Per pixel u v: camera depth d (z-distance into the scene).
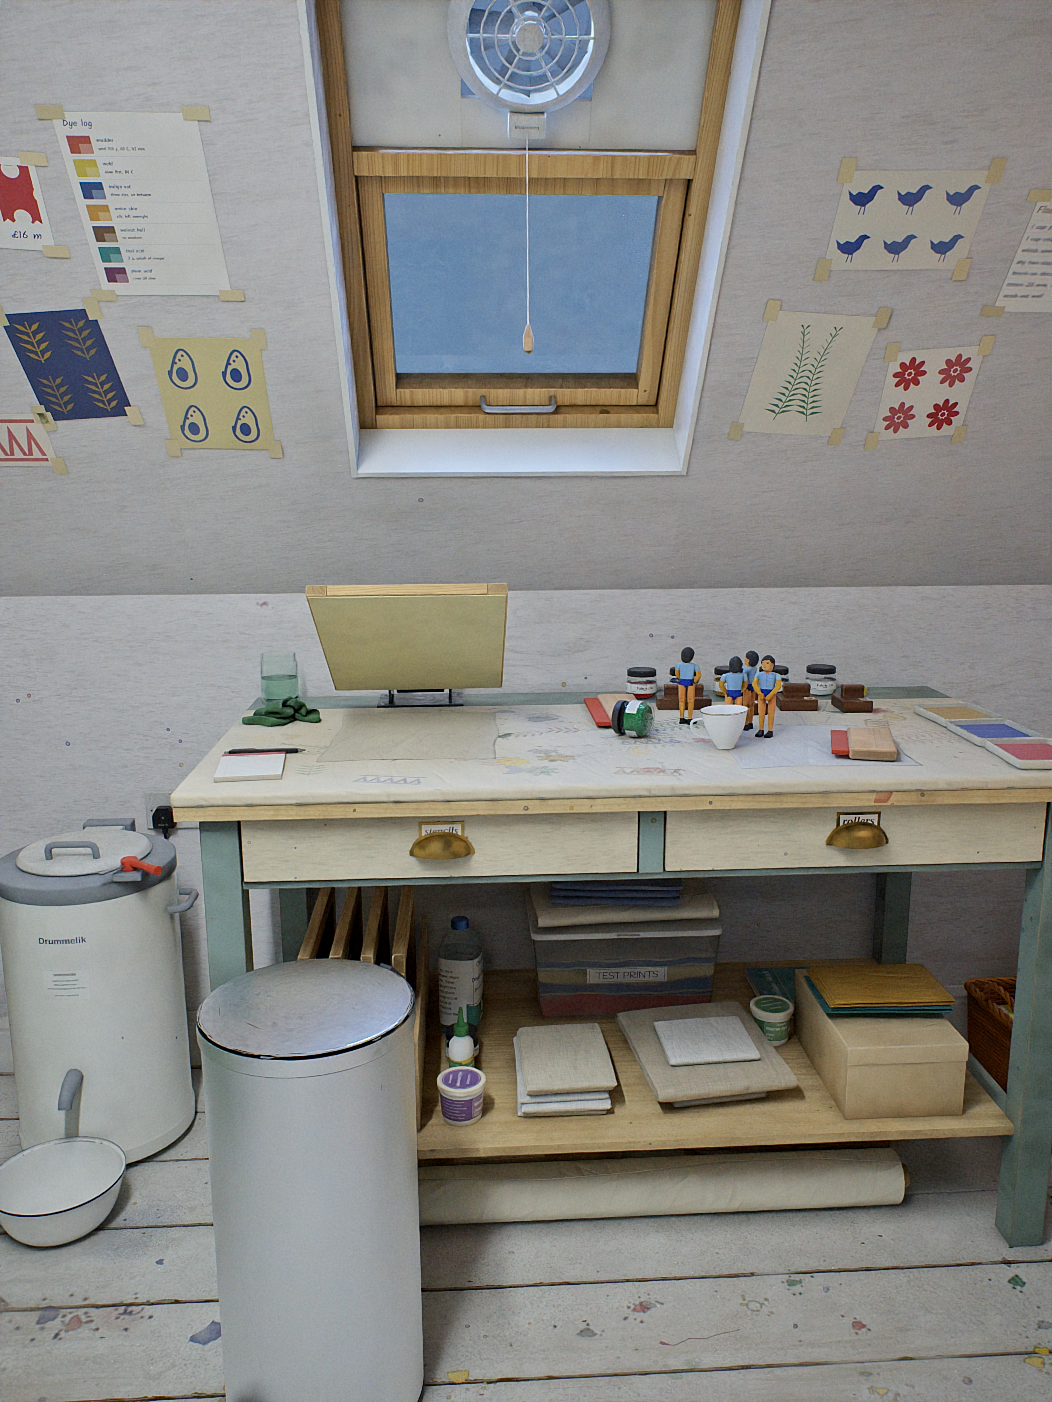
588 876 1.856
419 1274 1.681
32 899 2.130
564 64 1.806
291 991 1.619
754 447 2.232
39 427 2.107
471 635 2.088
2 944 2.215
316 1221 1.508
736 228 1.871
